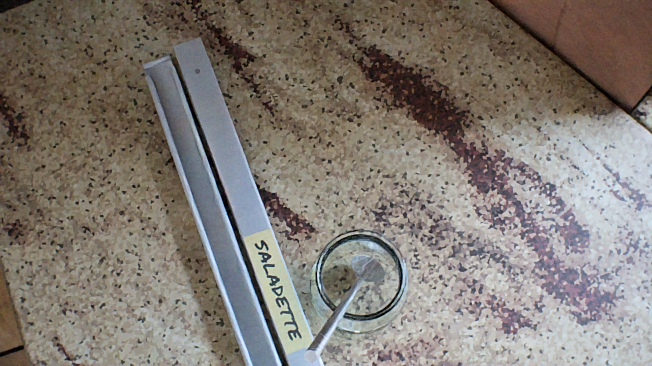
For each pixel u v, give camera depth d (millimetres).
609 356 764
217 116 786
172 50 819
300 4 831
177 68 815
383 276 753
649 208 793
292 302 751
